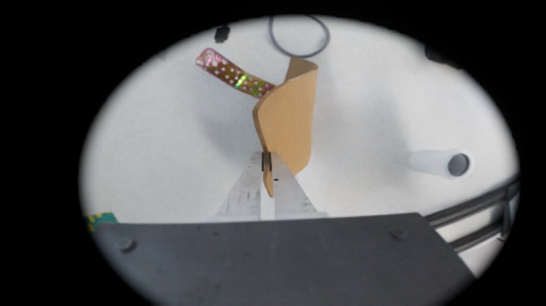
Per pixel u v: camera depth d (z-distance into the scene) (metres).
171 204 0.302
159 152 0.277
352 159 0.313
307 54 0.254
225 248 0.059
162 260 0.052
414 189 0.342
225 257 0.055
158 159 0.280
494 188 0.366
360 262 0.057
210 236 0.062
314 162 0.307
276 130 0.185
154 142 0.272
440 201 0.356
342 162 0.312
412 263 0.057
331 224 0.072
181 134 0.273
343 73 0.272
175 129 0.270
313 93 0.206
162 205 0.301
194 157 0.285
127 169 0.278
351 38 0.256
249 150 0.291
